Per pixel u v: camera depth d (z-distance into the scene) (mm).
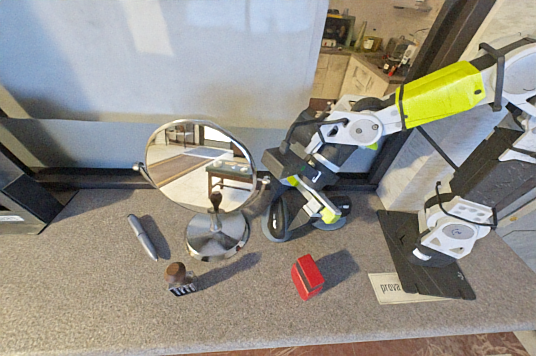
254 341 289
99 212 423
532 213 547
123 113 447
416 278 363
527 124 207
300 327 304
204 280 342
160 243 384
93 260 352
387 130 268
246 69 397
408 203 473
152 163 286
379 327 312
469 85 202
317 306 326
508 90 187
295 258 383
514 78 181
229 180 293
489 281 379
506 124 251
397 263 381
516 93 186
